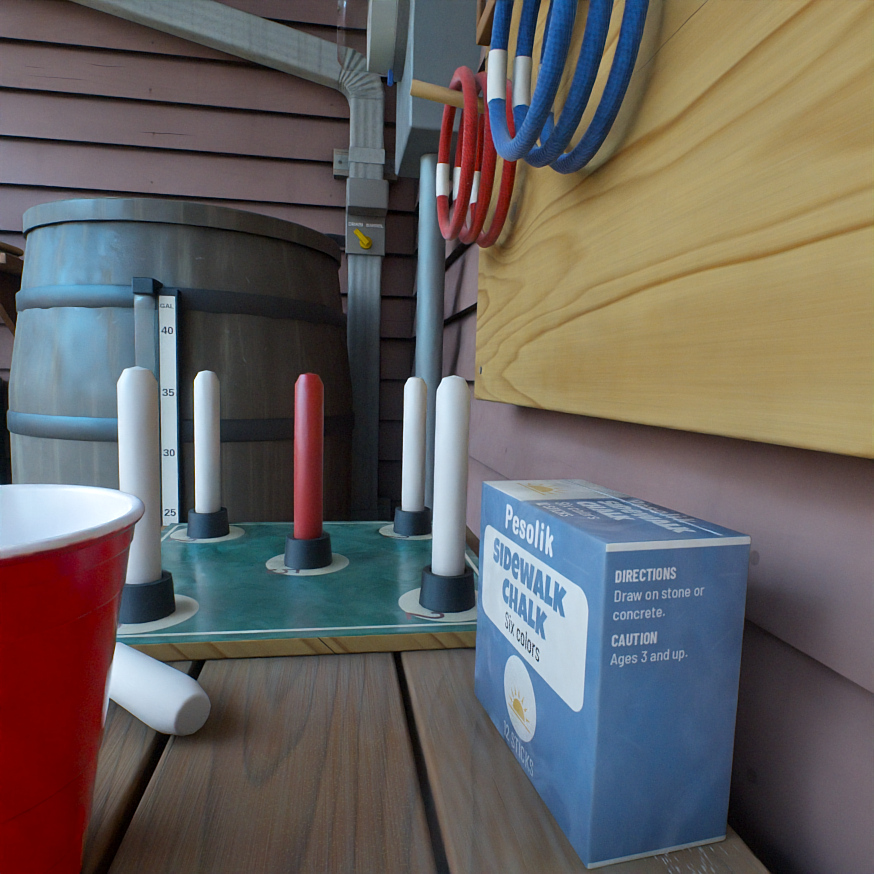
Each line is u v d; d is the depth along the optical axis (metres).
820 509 0.234
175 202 0.819
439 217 0.561
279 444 0.902
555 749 0.216
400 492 1.534
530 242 0.454
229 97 1.379
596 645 0.190
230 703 0.291
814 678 0.241
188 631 0.342
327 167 1.438
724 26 0.226
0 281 1.239
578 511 0.229
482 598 0.292
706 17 0.237
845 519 0.222
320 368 0.966
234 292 0.852
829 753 0.229
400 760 0.251
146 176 1.369
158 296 0.793
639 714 0.194
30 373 0.848
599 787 0.193
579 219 0.361
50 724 0.158
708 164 0.235
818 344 0.180
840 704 0.228
